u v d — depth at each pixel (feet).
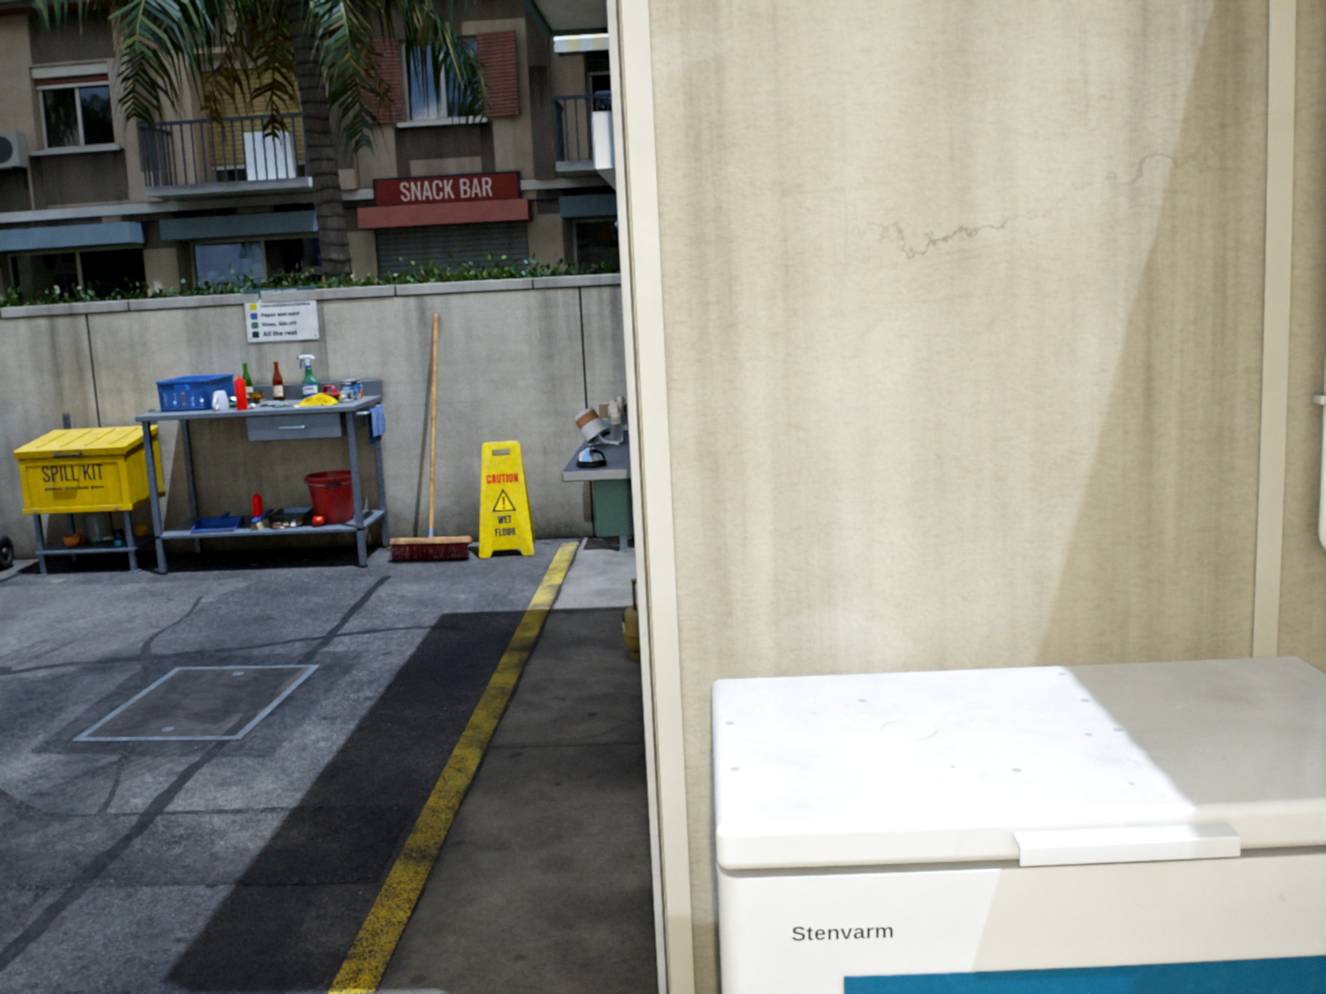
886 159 5.988
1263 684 5.589
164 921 9.457
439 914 9.407
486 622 17.700
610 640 16.495
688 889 6.661
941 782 4.722
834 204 6.033
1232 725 5.121
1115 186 5.972
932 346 6.135
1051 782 4.663
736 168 6.020
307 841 10.777
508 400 22.935
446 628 17.482
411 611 18.504
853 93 5.940
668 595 6.384
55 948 9.091
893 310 6.111
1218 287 6.037
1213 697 5.462
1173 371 6.115
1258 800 4.398
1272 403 6.111
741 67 5.937
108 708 14.616
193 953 8.968
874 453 6.236
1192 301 6.053
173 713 14.301
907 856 4.431
